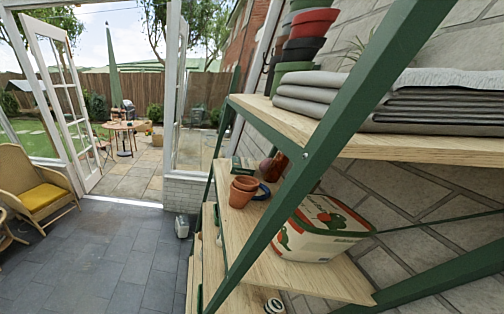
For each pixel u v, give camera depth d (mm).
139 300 1477
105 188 2992
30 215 1810
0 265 1751
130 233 2119
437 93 168
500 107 168
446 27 321
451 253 278
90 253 1874
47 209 1972
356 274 397
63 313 1393
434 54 333
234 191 551
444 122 181
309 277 391
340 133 166
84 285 1583
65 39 1995
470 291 255
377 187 399
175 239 2041
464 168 277
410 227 323
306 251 389
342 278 389
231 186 562
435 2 109
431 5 110
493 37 267
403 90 170
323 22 389
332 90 242
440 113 178
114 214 2417
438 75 159
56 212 2450
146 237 2066
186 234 1989
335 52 587
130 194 2838
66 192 2159
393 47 124
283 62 456
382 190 388
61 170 2376
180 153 4421
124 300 1476
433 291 283
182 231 1938
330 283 379
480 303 245
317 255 395
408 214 337
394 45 124
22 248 1927
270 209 256
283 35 529
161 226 2221
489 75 157
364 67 139
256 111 385
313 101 286
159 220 2316
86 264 1762
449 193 289
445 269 265
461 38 300
